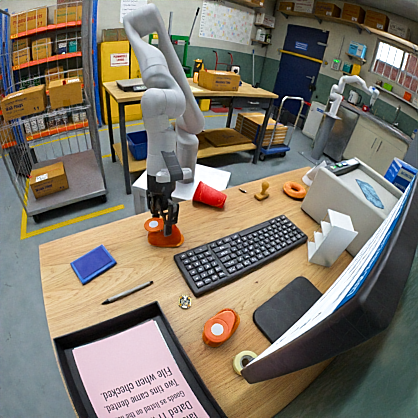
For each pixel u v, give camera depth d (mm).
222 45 3464
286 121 3889
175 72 609
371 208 568
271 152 2564
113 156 2213
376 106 2551
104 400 301
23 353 796
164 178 466
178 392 341
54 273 502
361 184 716
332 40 2677
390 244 146
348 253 681
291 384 369
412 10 1067
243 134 2809
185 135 874
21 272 1162
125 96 1335
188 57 3350
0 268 1133
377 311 99
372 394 154
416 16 1131
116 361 369
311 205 778
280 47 3632
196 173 1065
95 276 516
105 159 2290
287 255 651
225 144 2312
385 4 1394
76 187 1630
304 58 3309
